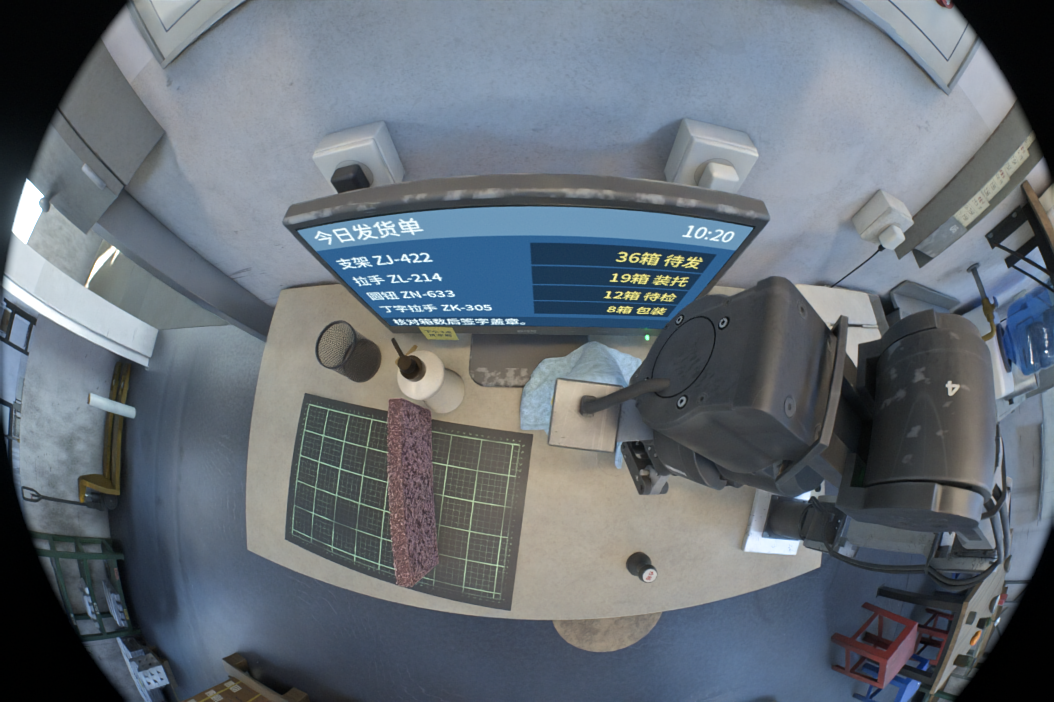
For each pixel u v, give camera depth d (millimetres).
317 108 242
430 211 224
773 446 90
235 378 1313
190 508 1052
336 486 475
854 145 227
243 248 458
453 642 958
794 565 412
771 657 839
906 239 308
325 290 601
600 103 272
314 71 196
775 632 891
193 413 1241
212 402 1267
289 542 437
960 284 374
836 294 343
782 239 442
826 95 185
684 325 127
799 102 209
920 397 54
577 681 892
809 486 112
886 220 276
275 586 977
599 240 258
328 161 278
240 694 506
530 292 348
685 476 184
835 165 269
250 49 138
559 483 485
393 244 261
